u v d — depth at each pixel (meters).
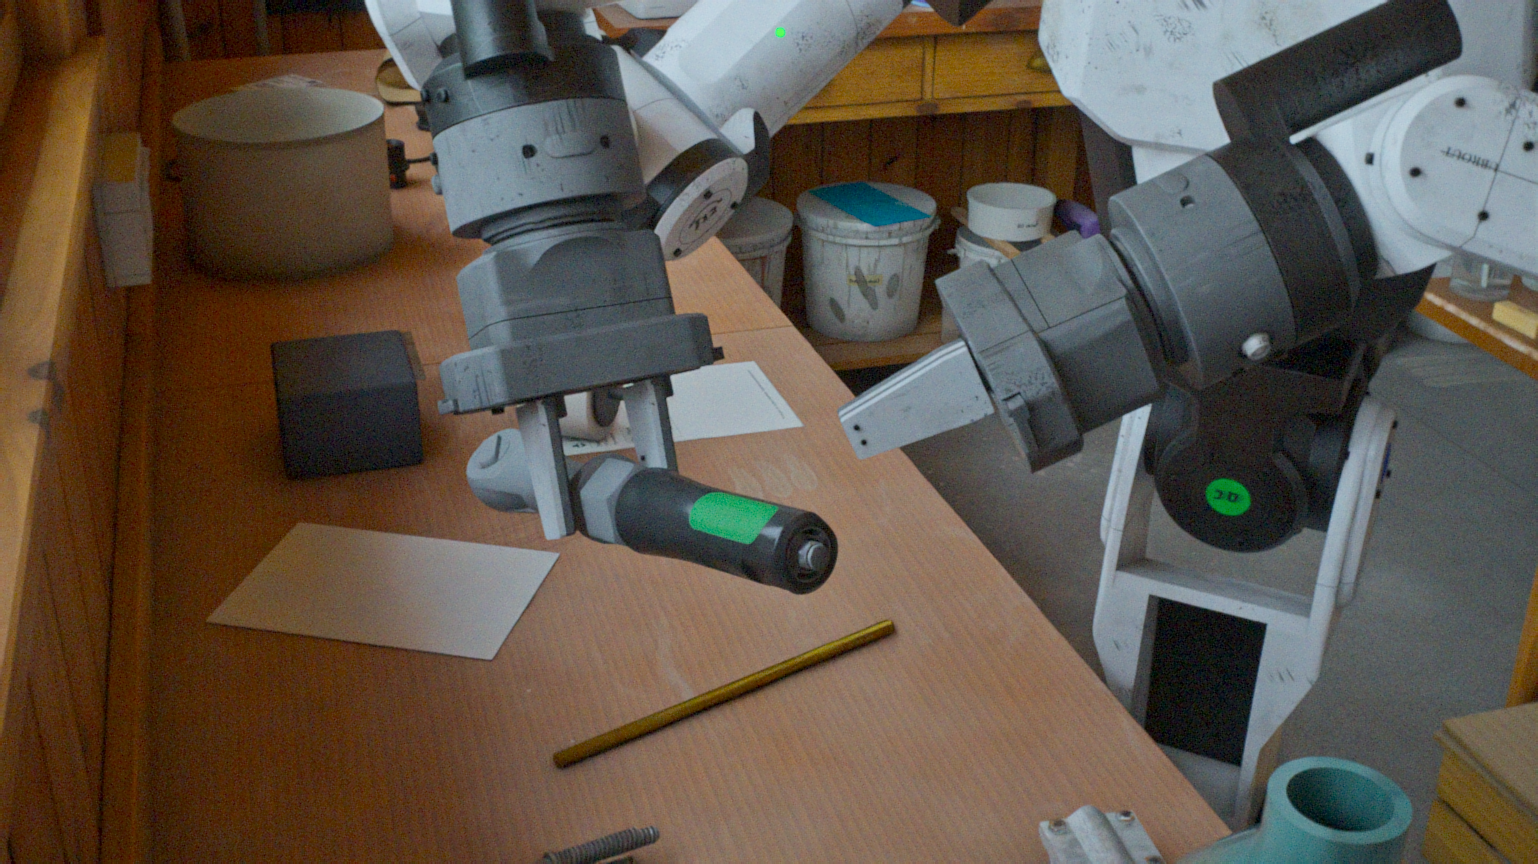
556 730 1.082
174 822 0.993
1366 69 0.685
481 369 0.723
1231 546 1.181
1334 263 0.668
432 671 1.140
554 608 1.214
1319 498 1.147
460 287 0.757
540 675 1.138
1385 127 0.656
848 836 0.992
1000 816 1.010
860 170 3.860
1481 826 2.178
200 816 0.999
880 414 0.715
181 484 1.377
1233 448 1.134
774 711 1.104
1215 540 1.185
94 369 1.182
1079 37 0.983
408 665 1.146
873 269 3.493
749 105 1.015
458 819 1.001
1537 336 1.991
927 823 1.004
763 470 1.413
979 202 3.571
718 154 0.977
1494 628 2.832
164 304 1.731
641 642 1.176
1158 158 1.009
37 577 0.572
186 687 1.118
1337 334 1.059
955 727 1.091
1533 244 0.648
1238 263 0.667
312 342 1.452
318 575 1.248
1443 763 2.239
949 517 1.344
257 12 3.175
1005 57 3.228
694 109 1.019
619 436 1.467
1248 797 1.209
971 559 1.285
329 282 1.792
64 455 0.950
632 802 1.018
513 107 0.721
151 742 1.053
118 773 0.937
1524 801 2.079
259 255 1.781
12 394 0.664
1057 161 3.882
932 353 0.718
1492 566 3.019
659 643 1.175
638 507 0.717
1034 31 3.223
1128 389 0.682
